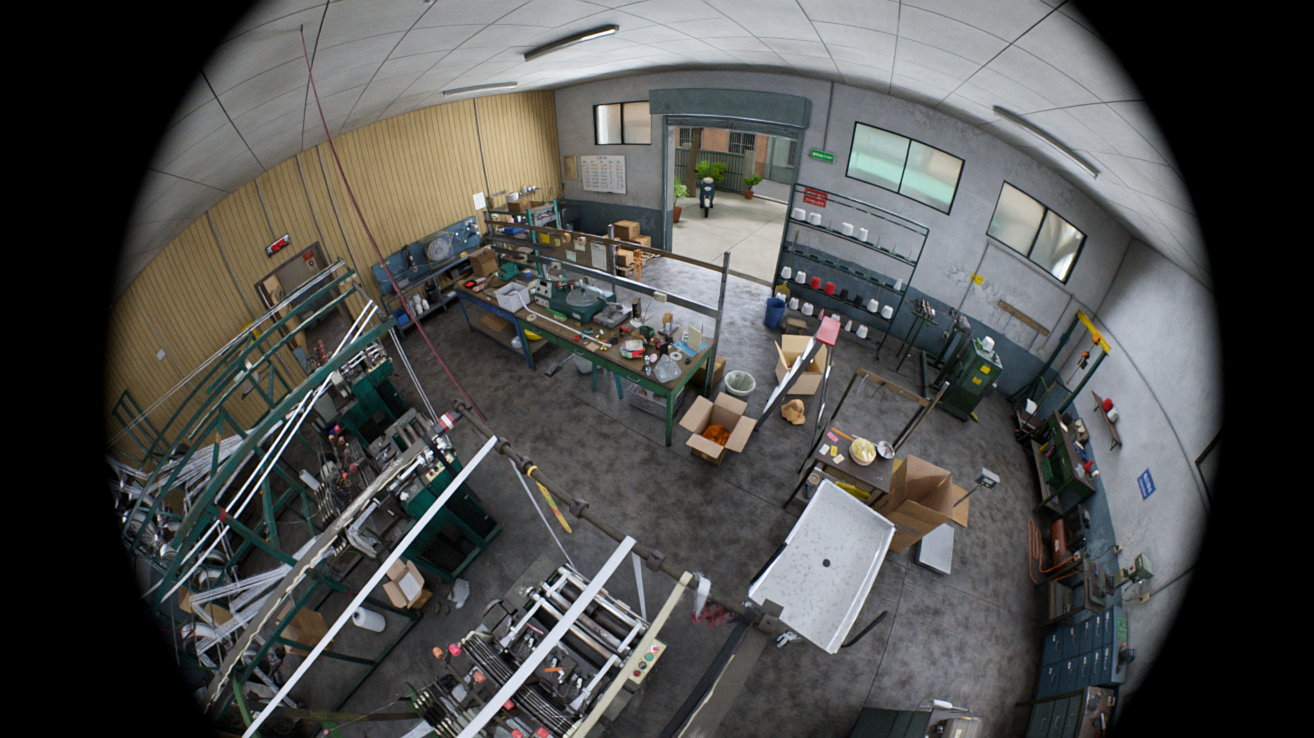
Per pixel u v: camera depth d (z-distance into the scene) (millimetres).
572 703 893
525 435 3128
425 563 1726
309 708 771
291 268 4110
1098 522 1199
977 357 2707
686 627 1951
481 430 733
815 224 3592
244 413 2256
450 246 4496
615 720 1452
